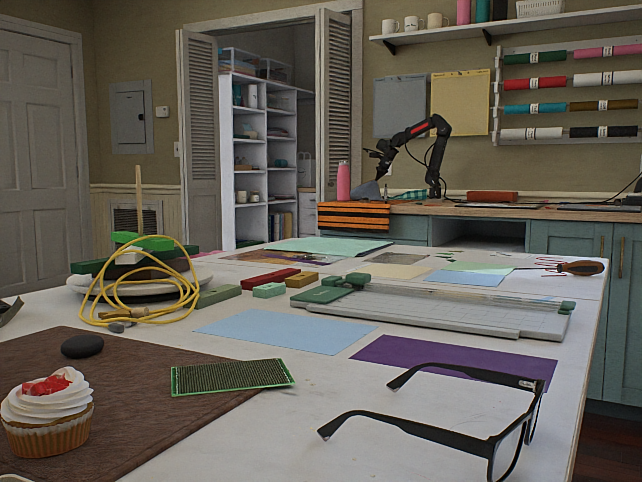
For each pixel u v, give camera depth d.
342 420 0.439
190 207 3.950
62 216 4.366
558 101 2.977
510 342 0.713
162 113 4.230
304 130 5.640
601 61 2.862
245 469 0.413
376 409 0.516
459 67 3.197
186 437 0.462
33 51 4.067
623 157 2.865
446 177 3.304
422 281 1.097
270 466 0.417
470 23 3.031
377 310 0.826
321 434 0.456
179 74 3.835
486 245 2.772
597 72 2.876
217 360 0.635
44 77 4.159
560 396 0.545
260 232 4.700
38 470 0.404
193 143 3.930
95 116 4.570
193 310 0.875
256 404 0.527
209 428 0.478
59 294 0.986
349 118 3.558
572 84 2.936
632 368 2.342
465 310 0.826
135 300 0.917
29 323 0.802
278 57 5.344
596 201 2.935
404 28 3.179
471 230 3.213
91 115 4.535
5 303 0.857
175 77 4.170
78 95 4.401
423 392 0.555
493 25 2.879
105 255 4.743
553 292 0.999
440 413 0.507
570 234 2.387
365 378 0.592
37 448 0.417
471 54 3.158
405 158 3.409
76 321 0.813
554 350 0.682
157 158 4.345
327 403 0.529
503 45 3.073
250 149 4.651
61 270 4.386
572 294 0.983
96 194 4.625
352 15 3.446
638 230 2.267
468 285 1.059
